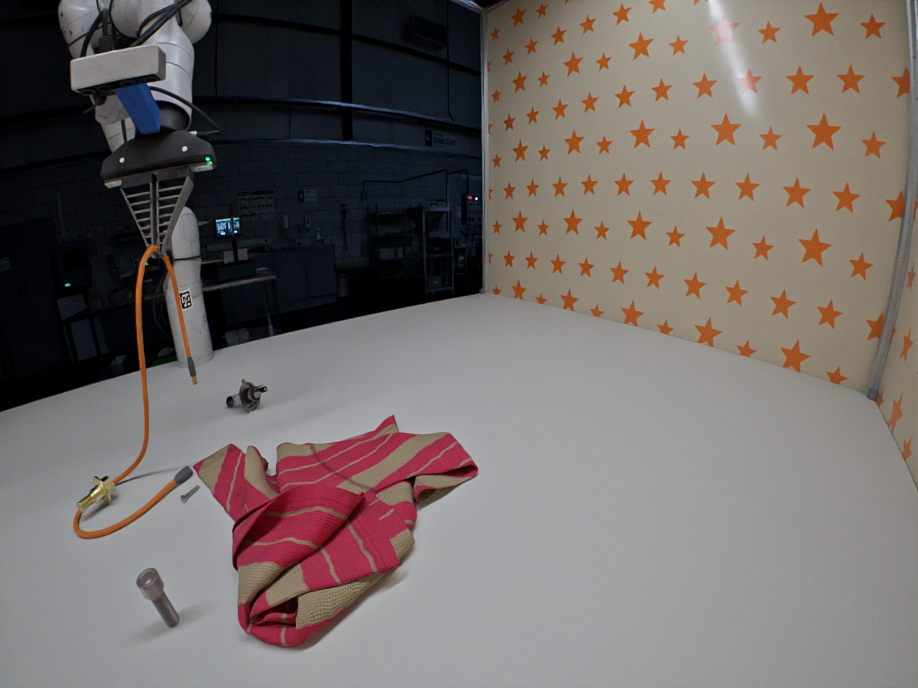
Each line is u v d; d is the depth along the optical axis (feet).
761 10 1.492
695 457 1.212
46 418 1.383
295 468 1.157
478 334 2.792
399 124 20.794
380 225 21.806
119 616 0.567
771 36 1.510
